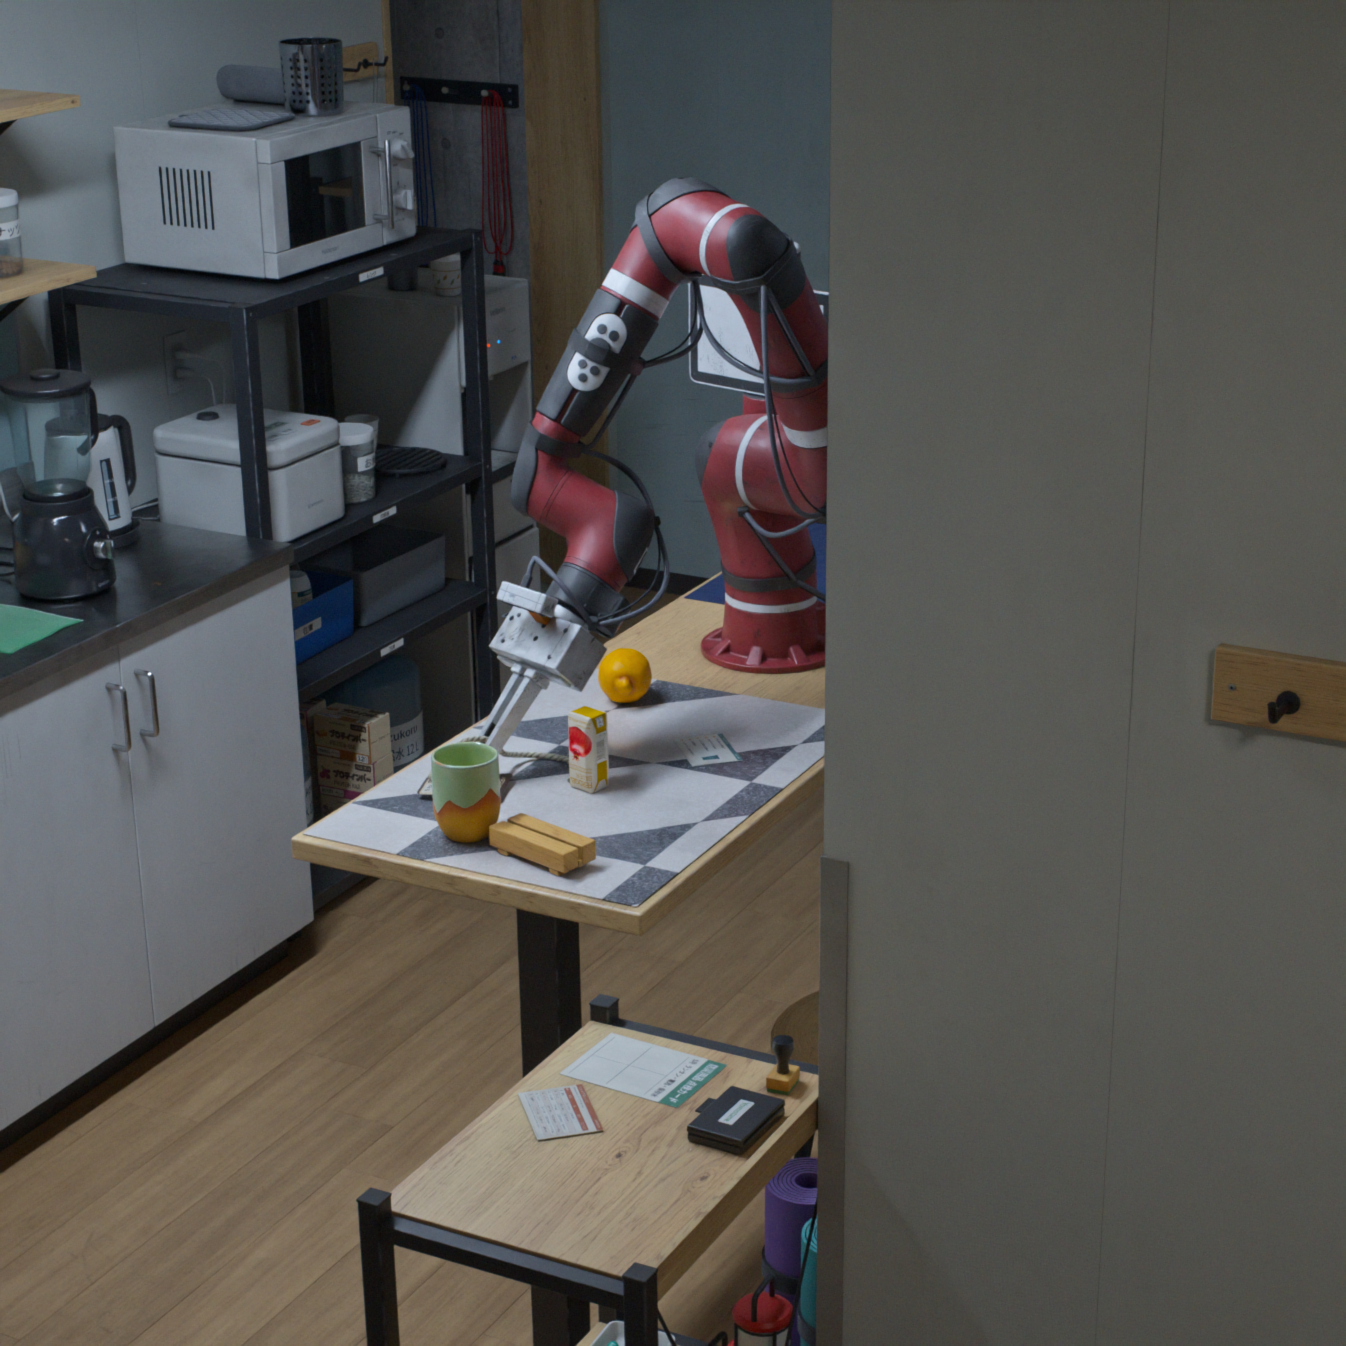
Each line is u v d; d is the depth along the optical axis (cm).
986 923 255.9
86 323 502.1
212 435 491.5
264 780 478.0
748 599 381.5
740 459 364.3
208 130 481.6
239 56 530.6
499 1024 480.6
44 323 491.5
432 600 550.0
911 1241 273.0
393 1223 254.6
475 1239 252.0
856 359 241.9
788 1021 338.6
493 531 555.5
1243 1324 258.1
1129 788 244.0
